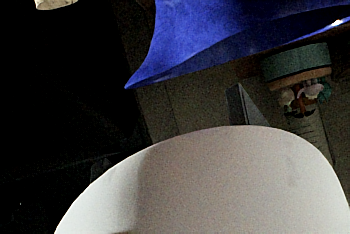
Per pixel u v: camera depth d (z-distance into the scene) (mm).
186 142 127
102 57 1553
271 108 1384
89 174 4703
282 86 990
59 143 1771
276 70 980
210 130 130
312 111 1034
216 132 128
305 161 125
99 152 2065
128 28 1335
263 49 339
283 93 1015
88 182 4712
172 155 124
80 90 1510
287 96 1015
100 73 1547
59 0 211
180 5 266
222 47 330
